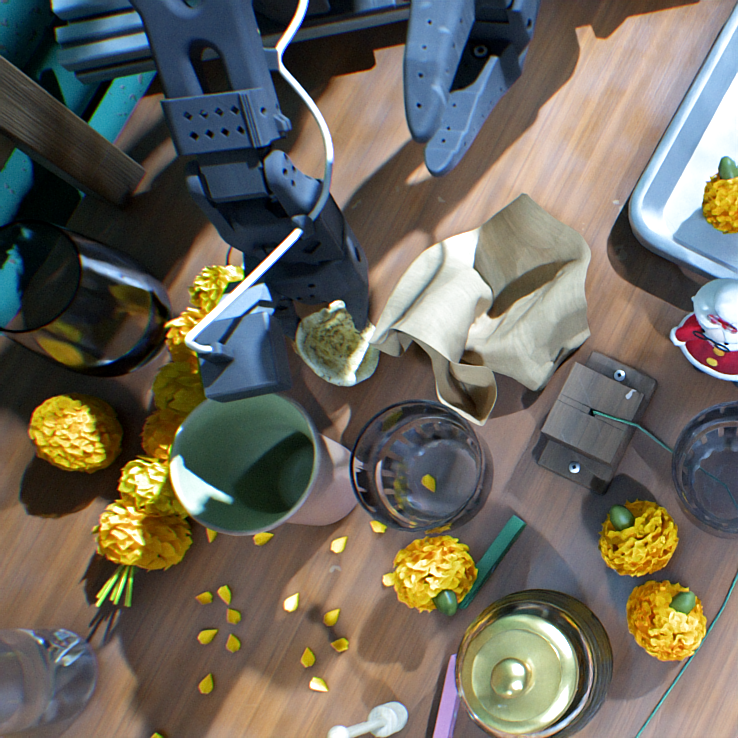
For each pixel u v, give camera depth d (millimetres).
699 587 674
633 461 687
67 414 653
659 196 707
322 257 581
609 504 683
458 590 635
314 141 726
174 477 564
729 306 543
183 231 717
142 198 721
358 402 696
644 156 721
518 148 723
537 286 684
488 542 680
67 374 702
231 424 595
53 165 645
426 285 666
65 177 678
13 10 753
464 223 715
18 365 704
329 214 566
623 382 684
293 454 678
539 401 695
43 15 780
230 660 671
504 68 385
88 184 675
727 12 737
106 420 667
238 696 667
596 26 737
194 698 667
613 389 650
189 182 522
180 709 666
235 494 604
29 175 833
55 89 822
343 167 723
